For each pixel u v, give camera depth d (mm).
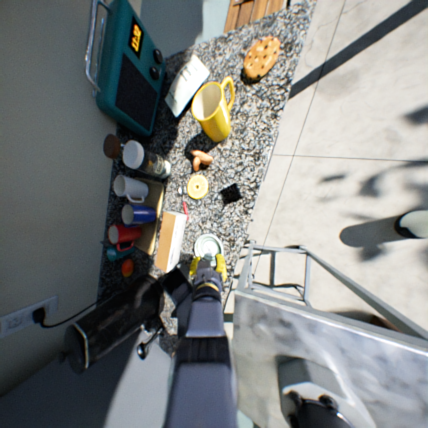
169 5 452
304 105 904
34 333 376
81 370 258
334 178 842
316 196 888
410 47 685
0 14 219
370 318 784
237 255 317
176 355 91
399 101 707
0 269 292
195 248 348
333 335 245
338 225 839
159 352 466
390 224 735
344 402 207
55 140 310
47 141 300
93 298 505
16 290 322
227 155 321
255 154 290
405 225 687
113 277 540
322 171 869
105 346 290
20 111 260
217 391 72
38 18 249
